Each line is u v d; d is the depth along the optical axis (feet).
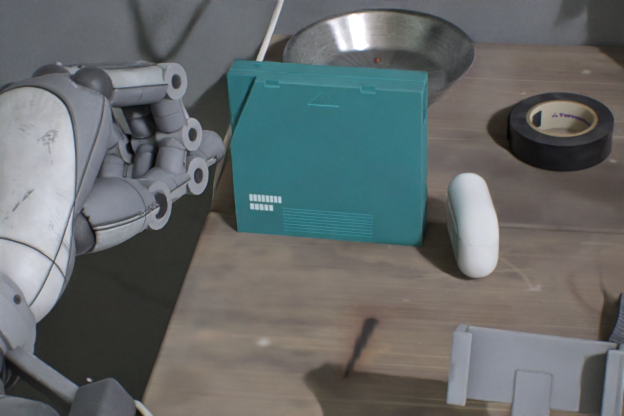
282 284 2.893
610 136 3.169
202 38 3.737
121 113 3.893
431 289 2.865
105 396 1.958
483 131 3.289
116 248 4.139
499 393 2.285
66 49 3.809
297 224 2.992
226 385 2.673
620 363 2.196
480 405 2.610
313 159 2.898
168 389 2.670
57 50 3.814
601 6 3.541
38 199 2.182
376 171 2.888
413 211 2.923
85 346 4.352
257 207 2.985
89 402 1.962
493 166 3.182
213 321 2.813
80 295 4.249
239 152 2.920
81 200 2.219
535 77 3.458
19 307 2.131
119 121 3.907
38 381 2.049
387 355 2.721
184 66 3.789
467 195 2.840
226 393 2.657
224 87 3.806
